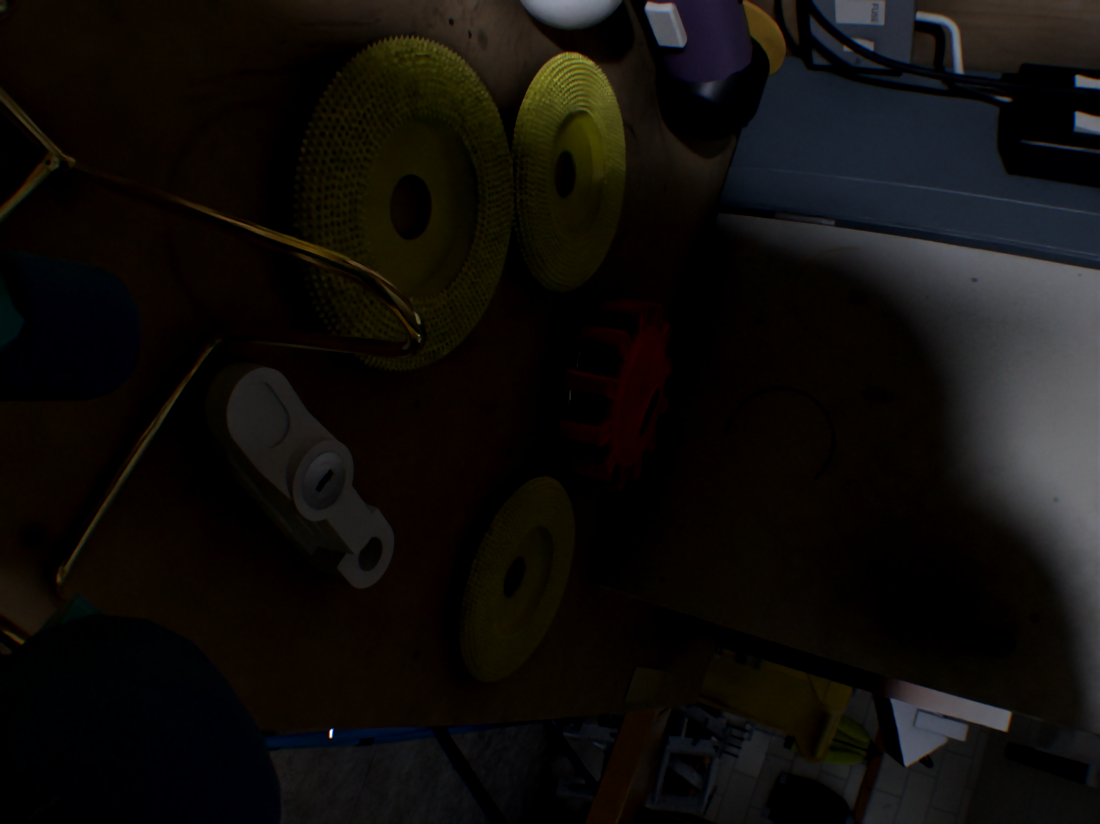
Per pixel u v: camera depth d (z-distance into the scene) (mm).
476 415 300
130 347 75
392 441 251
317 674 238
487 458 316
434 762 2159
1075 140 423
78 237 133
